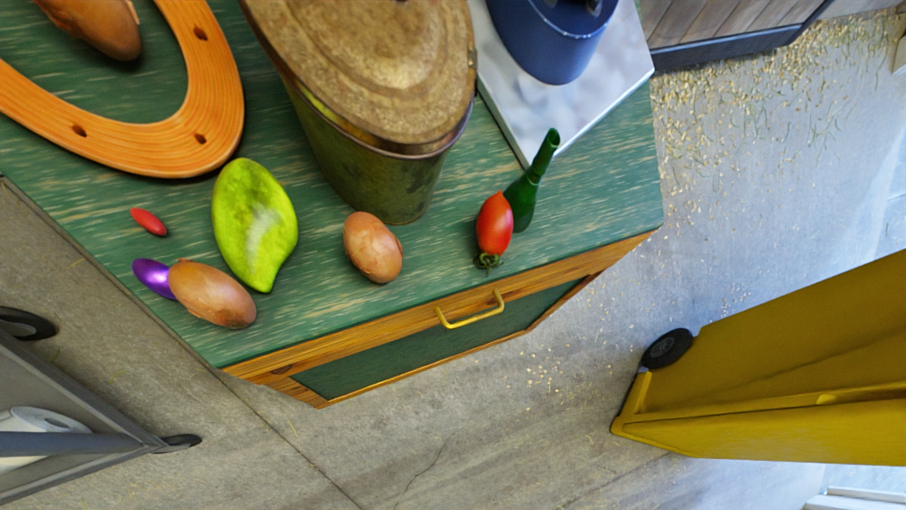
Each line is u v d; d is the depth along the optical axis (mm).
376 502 1016
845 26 921
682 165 919
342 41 199
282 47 197
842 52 954
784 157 1034
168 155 259
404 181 280
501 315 632
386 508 1039
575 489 1343
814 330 693
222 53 247
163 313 309
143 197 274
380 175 271
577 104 352
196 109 254
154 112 257
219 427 769
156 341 662
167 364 684
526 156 356
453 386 946
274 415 802
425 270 377
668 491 1611
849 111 1052
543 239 412
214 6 247
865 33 955
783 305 764
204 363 707
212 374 720
